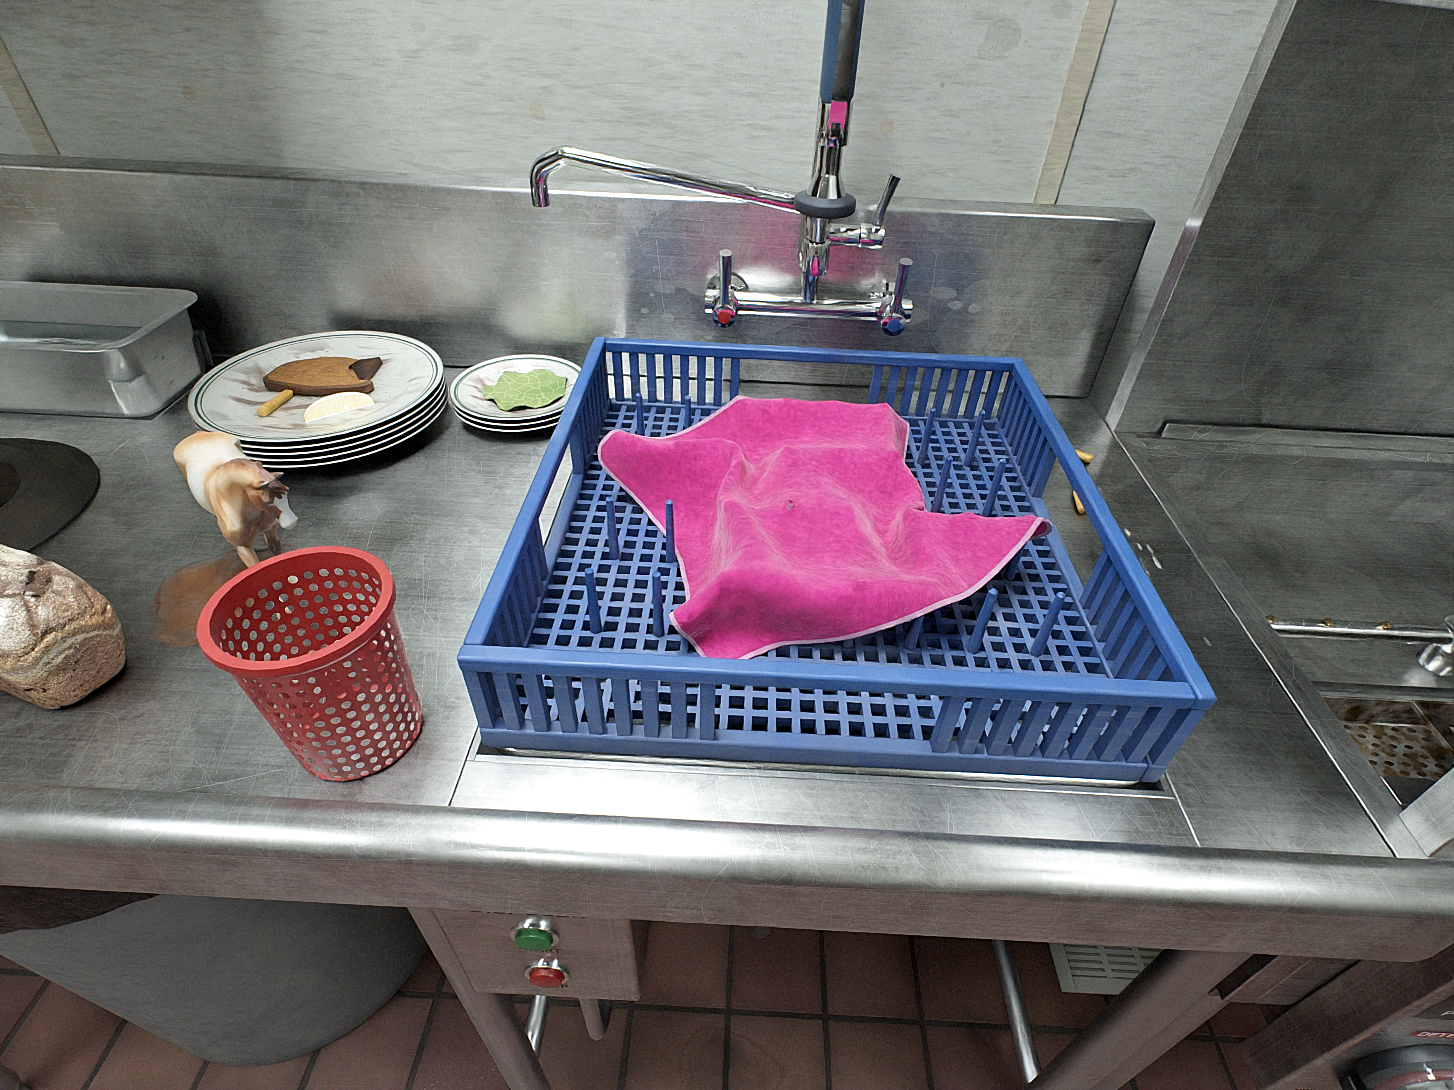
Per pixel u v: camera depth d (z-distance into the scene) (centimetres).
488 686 53.3
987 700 49.3
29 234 91.0
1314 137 71.7
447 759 54.1
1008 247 87.6
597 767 54.1
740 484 69.2
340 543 71.9
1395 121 70.6
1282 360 86.5
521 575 58.1
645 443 71.5
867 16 78.8
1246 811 53.1
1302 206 75.7
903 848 44.2
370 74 84.0
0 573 52.8
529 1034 93.8
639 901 45.8
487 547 72.2
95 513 74.1
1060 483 84.3
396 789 52.1
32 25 82.2
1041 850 44.5
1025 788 54.0
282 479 79.6
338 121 87.2
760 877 43.5
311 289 94.2
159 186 86.8
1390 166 73.1
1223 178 74.3
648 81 83.4
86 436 84.6
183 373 91.4
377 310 95.7
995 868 43.6
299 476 80.1
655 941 127.8
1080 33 78.7
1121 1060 73.5
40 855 44.8
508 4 79.3
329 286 93.8
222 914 82.6
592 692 50.3
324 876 45.2
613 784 53.0
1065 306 91.9
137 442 84.0
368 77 84.2
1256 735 58.3
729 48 81.1
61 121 88.4
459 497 78.2
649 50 81.5
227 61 83.7
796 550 61.8
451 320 96.2
